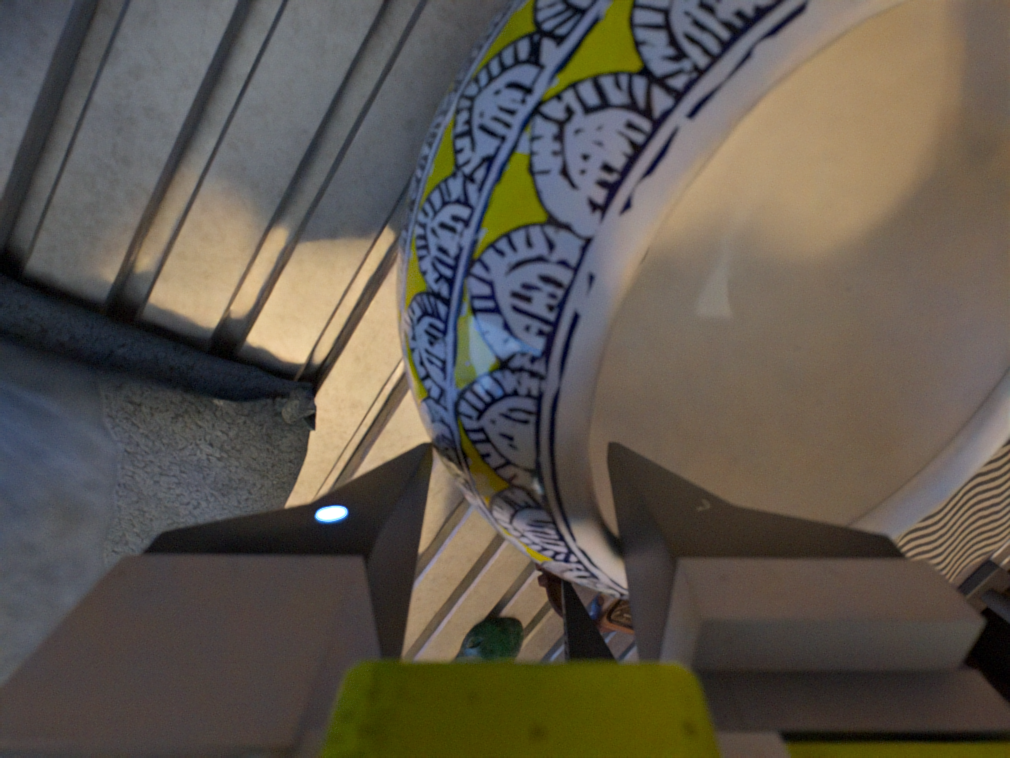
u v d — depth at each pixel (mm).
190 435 170
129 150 159
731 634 69
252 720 57
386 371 220
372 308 205
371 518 92
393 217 203
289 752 55
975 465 152
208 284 183
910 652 70
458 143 99
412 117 178
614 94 80
